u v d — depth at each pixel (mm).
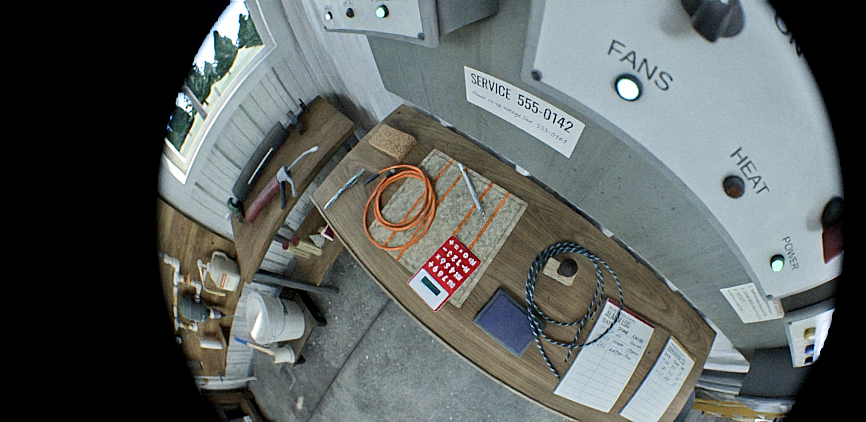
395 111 541
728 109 57
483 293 405
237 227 521
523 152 391
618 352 363
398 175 469
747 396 146
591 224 460
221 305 496
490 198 462
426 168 478
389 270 407
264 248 530
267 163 598
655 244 331
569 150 313
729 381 287
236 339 459
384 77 451
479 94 330
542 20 90
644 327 380
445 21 144
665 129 97
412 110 543
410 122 528
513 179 484
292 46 456
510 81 272
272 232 552
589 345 369
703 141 82
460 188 466
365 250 416
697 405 848
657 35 59
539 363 365
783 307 121
